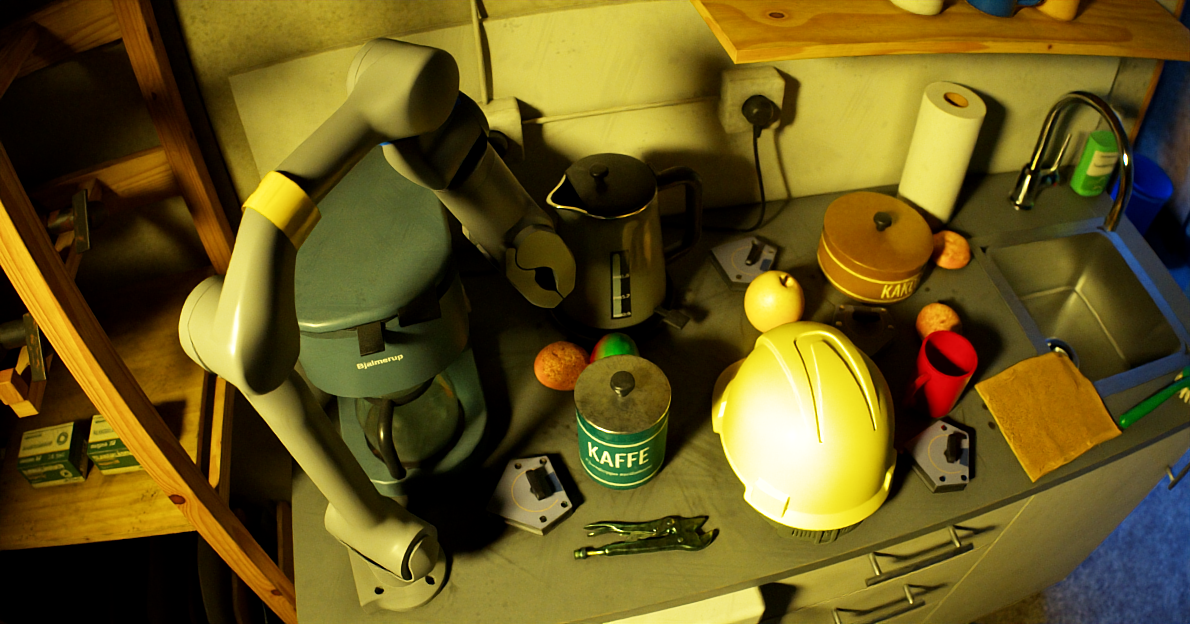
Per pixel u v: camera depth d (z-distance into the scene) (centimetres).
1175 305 112.7
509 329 110.7
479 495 93.9
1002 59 114.0
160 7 79.2
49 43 73.1
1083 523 125.2
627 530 89.5
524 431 99.8
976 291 114.7
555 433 99.6
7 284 100.7
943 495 92.2
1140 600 164.8
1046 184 124.5
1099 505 119.8
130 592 132.1
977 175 136.1
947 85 112.2
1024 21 89.9
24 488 82.7
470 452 93.4
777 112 109.0
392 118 54.4
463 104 62.4
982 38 85.2
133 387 65.7
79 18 72.6
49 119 84.0
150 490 83.9
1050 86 120.4
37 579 170.0
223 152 97.9
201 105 91.5
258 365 48.7
